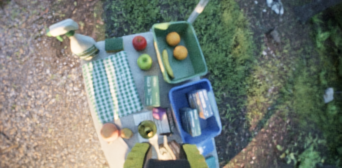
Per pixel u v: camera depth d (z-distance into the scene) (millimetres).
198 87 646
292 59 2281
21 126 883
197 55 590
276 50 2071
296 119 2061
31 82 965
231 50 1626
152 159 54
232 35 1636
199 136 575
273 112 1862
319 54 2736
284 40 2242
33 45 987
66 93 1086
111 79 544
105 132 455
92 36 1195
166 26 546
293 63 2205
